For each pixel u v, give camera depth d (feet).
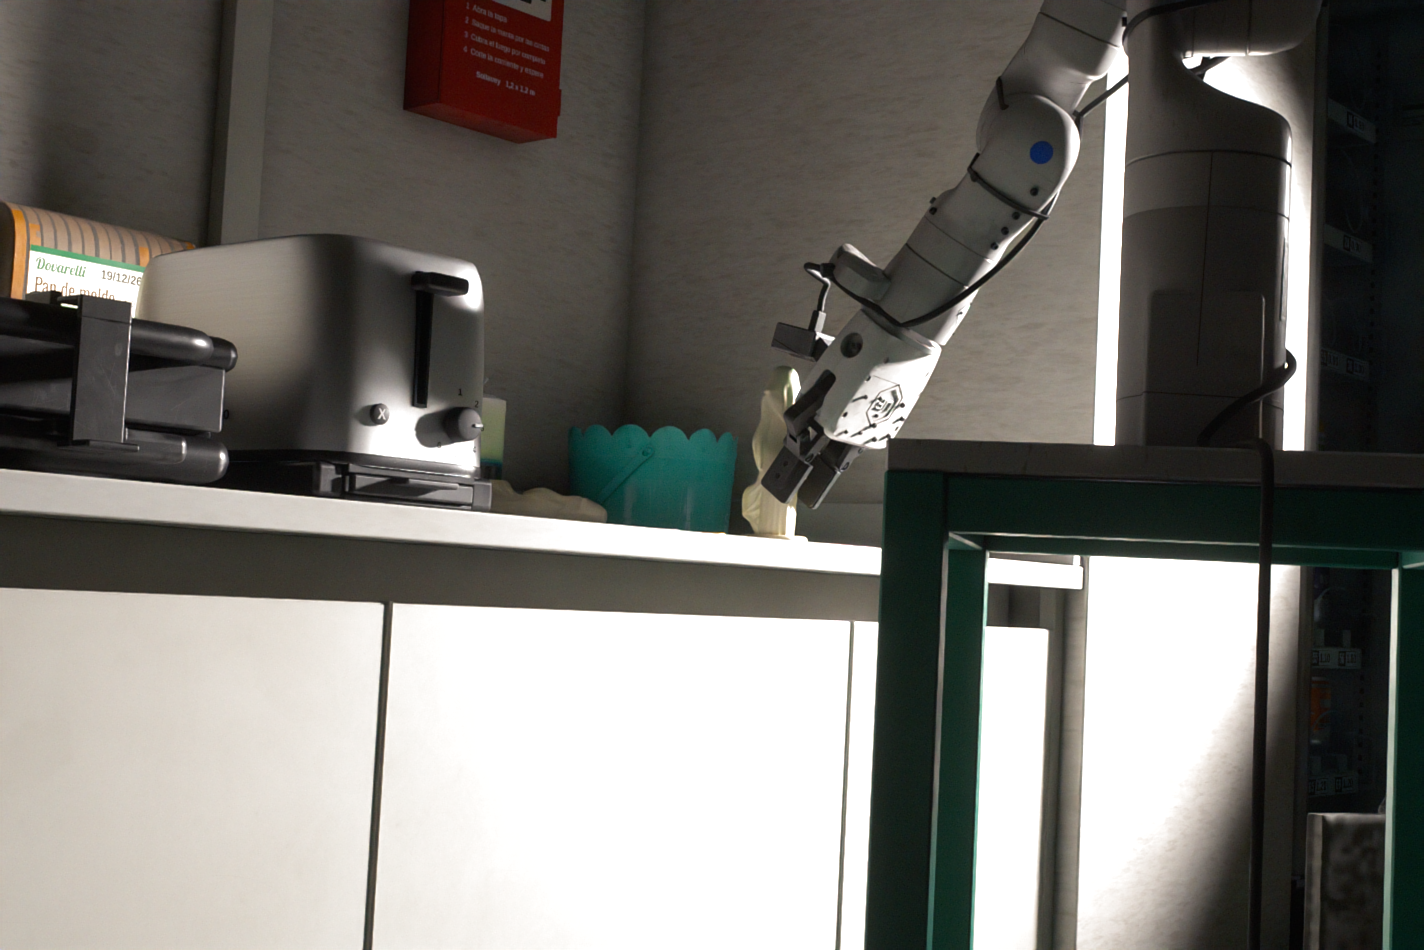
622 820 4.494
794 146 6.961
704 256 7.203
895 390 5.060
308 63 6.262
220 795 3.638
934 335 4.962
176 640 3.566
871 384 4.968
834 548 5.028
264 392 4.309
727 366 7.082
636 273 7.428
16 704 3.318
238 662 3.671
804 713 5.032
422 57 6.521
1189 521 2.979
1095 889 6.047
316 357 4.239
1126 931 6.201
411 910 3.998
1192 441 3.333
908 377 5.059
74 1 5.612
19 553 3.505
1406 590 3.768
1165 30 3.408
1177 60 3.415
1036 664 5.937
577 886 4.377
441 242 6.700
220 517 3.564
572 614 4.370
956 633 3.955
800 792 5.017
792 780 4.991
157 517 3.461
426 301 4.409
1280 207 3.402
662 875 4.600
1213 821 6.688
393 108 6.537
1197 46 3.503
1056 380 6.162
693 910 4.687
